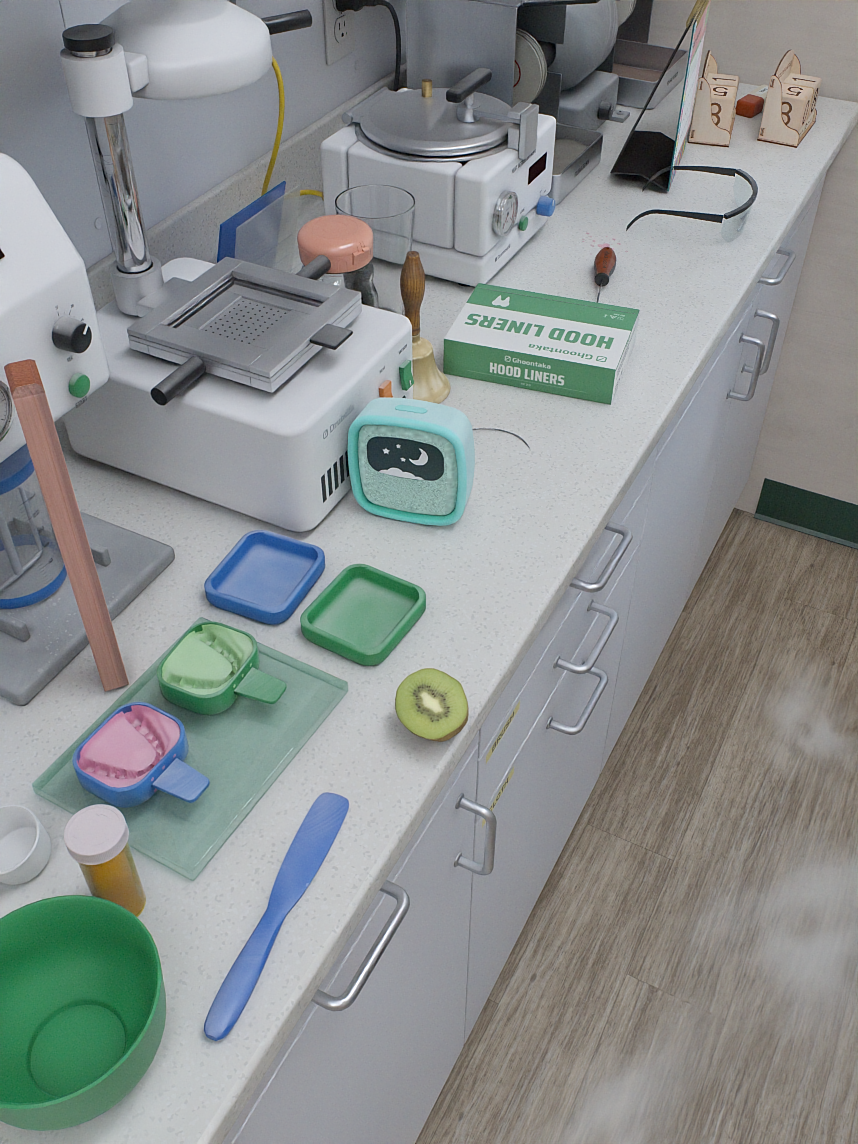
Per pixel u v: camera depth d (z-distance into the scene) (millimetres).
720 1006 1615
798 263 1947
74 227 1150
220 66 968
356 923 756
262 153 1401
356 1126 1075
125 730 815
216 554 1001
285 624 936
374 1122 1139
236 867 765
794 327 2116
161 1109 647
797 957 1670
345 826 789
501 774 1145
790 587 2259
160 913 740
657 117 1753
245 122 1350
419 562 993
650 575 1596
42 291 754
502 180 1277
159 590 967
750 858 1796
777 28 1808
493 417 1156
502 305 1236
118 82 917
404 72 1635
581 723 1273
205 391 972
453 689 830
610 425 1145
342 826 789
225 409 952
